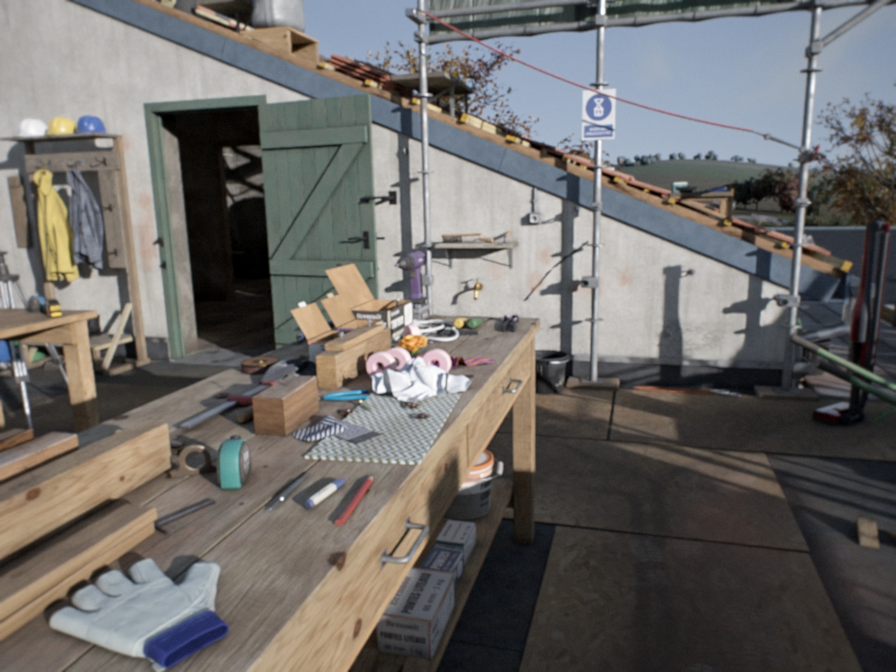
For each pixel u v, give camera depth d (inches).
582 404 164.51
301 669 30.53
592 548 97.35
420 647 62.25
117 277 222.29
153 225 214.52
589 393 173.52
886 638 77.05
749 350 173.04
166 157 217.94
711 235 169.24
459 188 185.26
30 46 213.82
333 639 33.74
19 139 202.64
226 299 353.47
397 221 192.02
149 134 208.38
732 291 171.34
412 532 45.38
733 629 78.63
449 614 68.47
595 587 87.66
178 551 33.82
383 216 192.87
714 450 133.33
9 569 32.49
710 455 130.76
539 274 183.94
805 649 74.93
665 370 179.66
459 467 57.09
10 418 163.38
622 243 176.37
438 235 189.54
